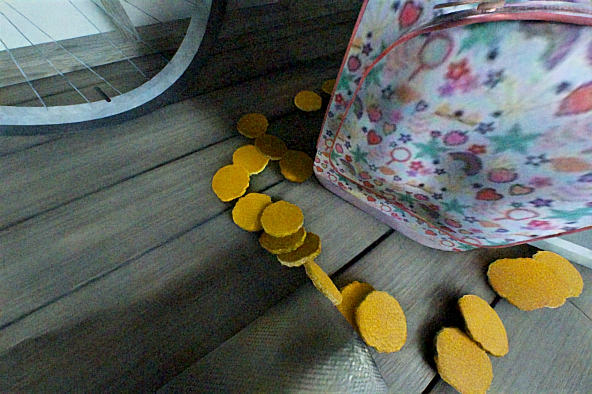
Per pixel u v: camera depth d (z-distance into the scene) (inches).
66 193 13.54
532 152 4.69
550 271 11.96
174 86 16.41
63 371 9.22
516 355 10.69
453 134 5.39
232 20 24.53
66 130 14.59
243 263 12.07
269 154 15.01
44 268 11.23
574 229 5.88
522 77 3.96
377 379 6.32
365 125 7.02
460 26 4.17
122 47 20.59
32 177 13.98
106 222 12.74
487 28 3.96
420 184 7.42
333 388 6.00
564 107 3.91
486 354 10.12
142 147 15.90
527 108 4.20
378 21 5.81
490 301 11.89
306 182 15.26
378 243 13.28
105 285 11.01
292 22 28.83
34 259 11.42
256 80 21.30
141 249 12.06
